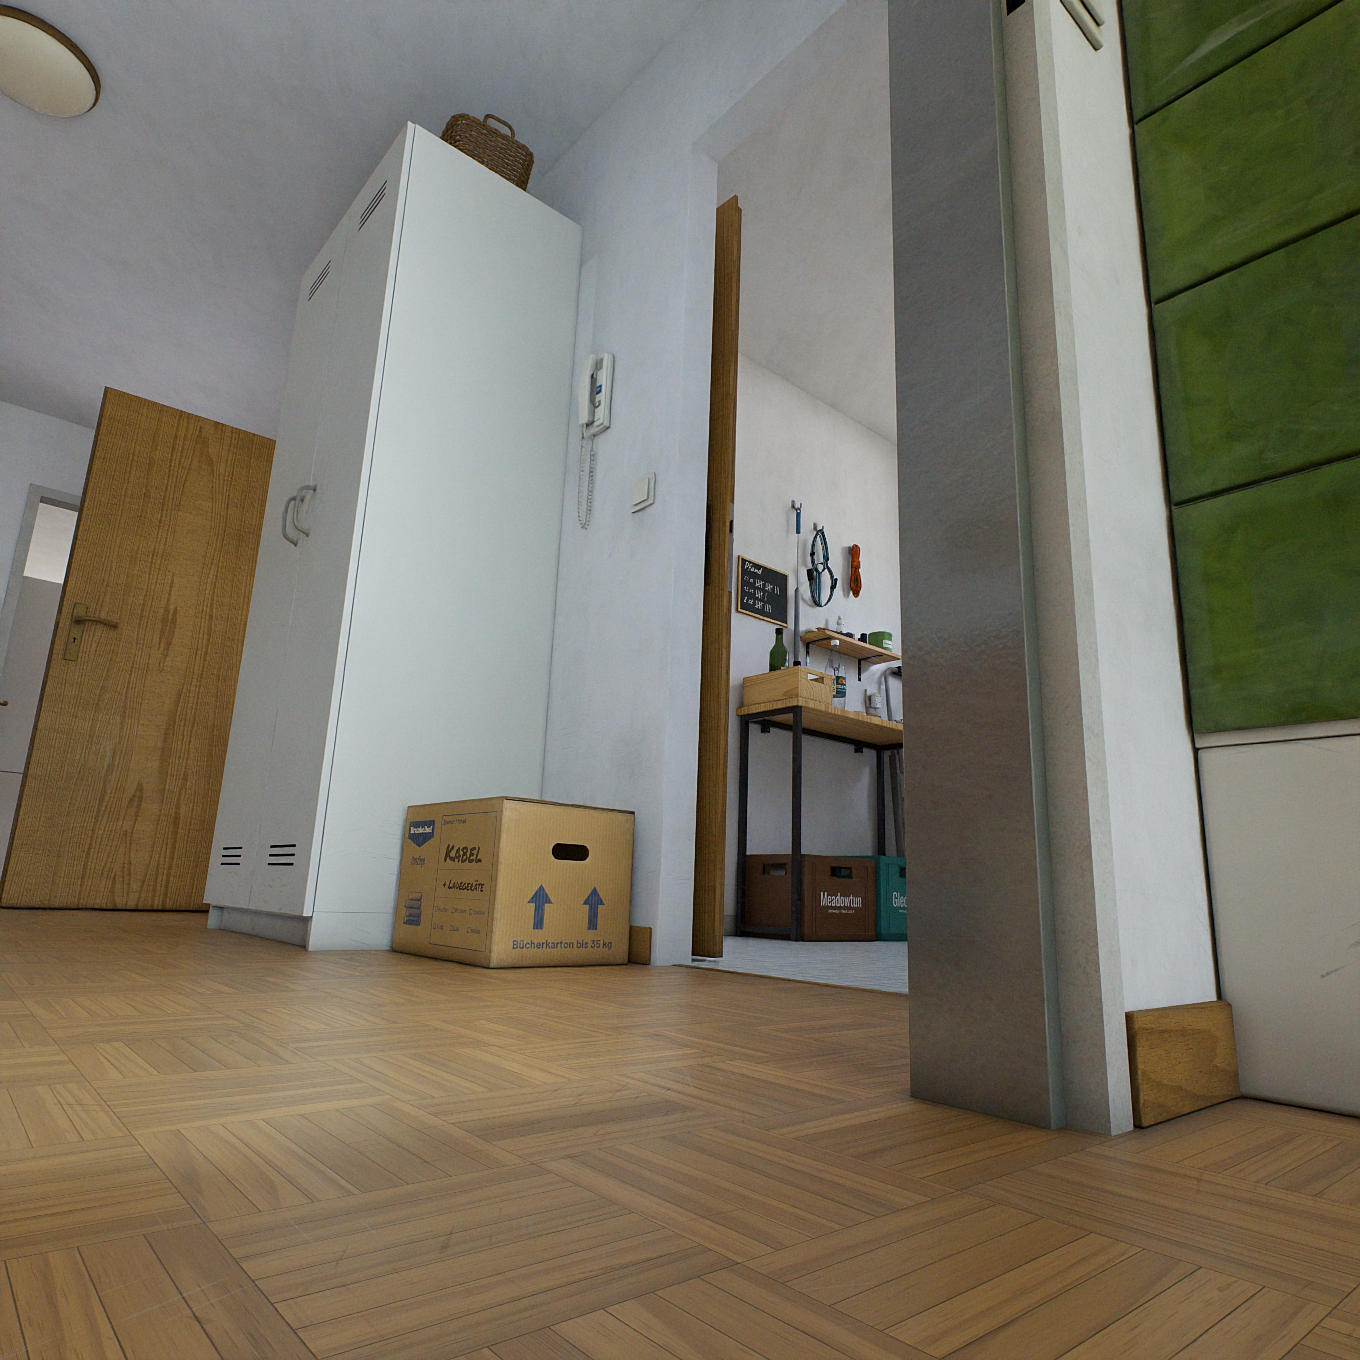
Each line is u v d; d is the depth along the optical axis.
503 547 2.245
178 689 3.436
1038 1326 0.309
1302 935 0.699
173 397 4.311
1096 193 0.841
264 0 2.340
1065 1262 0.366
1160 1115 0.611
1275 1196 0.464
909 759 0.722
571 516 2.348
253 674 2.429
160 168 2.912
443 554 2.129
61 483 4.523
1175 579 0.825
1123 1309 0.324
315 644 2.055
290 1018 0.917
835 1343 0.291
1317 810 0.707
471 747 2.101
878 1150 0.519
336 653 1.930
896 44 0.887
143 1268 0.325
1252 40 0.848
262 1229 0.365
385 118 2.686
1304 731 0.723
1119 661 0.711
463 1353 0.275
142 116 2.715
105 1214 0.374
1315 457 0.744
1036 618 0.679
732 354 2.286
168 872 3.318
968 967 0.650
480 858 1.651
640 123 2.449
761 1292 0.326
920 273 0.808
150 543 3.457
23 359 4.041
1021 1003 0.615
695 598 1.995
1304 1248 0.392
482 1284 0.323
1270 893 0.721
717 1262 0.351
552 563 2.339
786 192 2.905
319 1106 0.567
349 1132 0.511
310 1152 0.471
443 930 1.705
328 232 3.169
